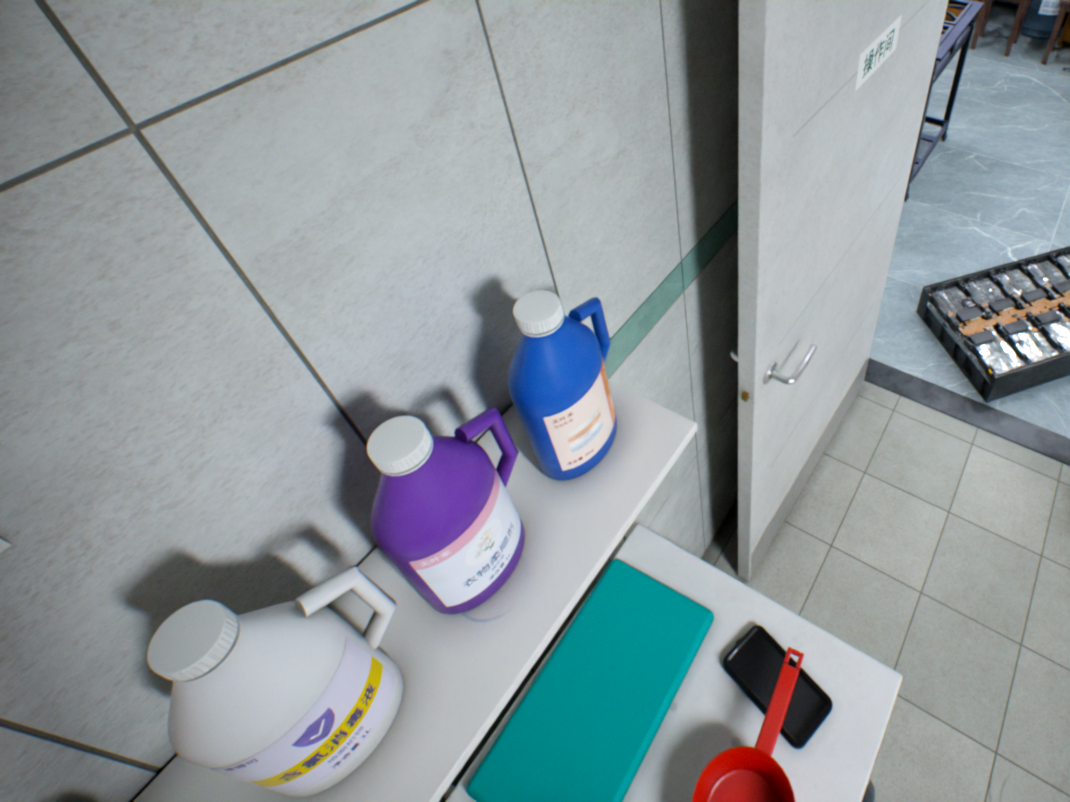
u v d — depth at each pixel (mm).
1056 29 4324
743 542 1867
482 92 672
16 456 434
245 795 595
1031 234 3224
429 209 663
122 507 503
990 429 2432
